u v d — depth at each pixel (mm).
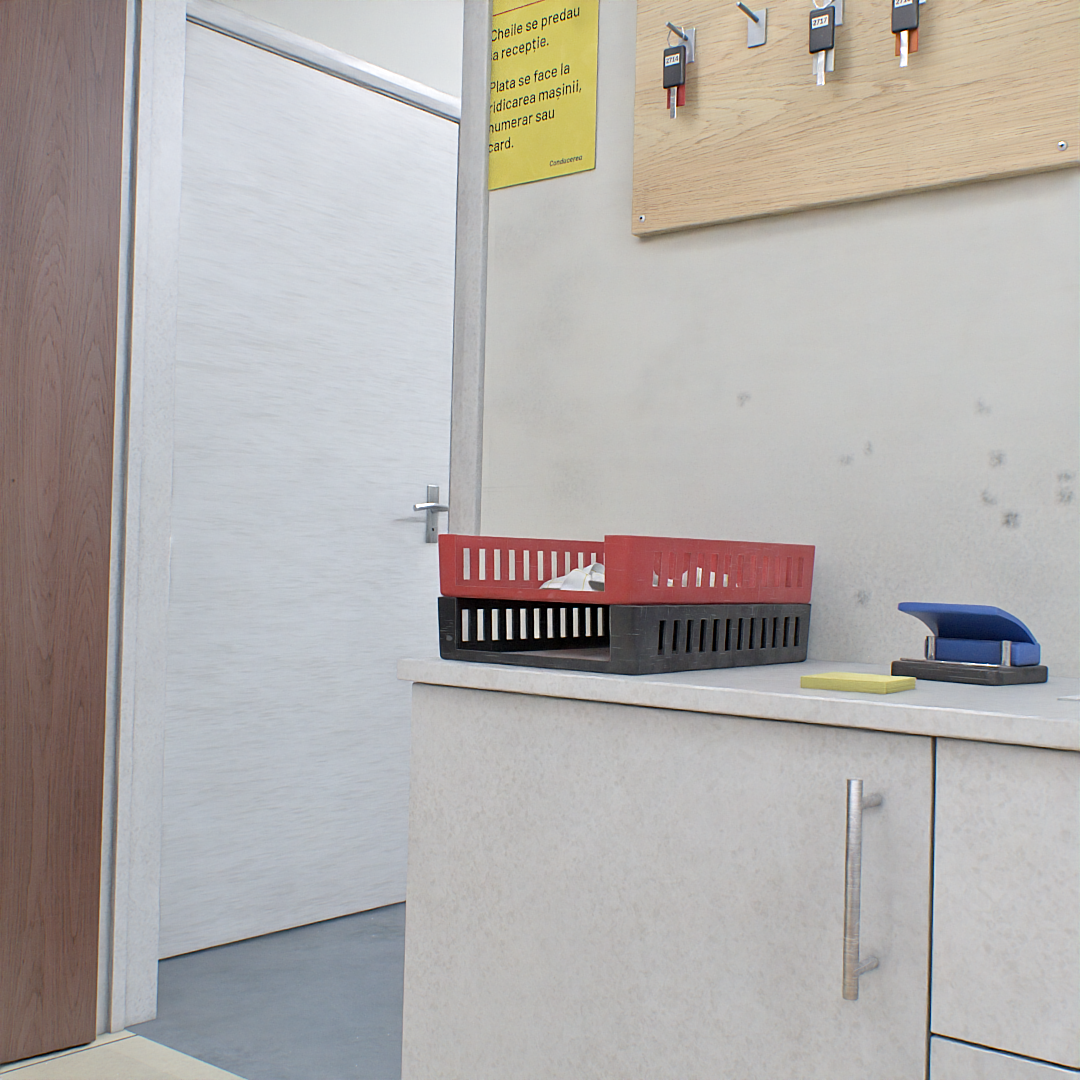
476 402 1920
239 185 3128
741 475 1658
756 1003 1157
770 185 1619
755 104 1635
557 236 1852
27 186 2375
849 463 1568
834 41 1547
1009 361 1453
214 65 3072
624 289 1778
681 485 1713
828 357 1588
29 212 2377
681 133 1701
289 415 3245
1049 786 1006
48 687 2408
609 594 1290
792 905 1138
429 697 1410
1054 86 1409
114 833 2547
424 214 3583
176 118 2640
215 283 3080
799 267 1616
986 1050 1032
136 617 2583
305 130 3274
